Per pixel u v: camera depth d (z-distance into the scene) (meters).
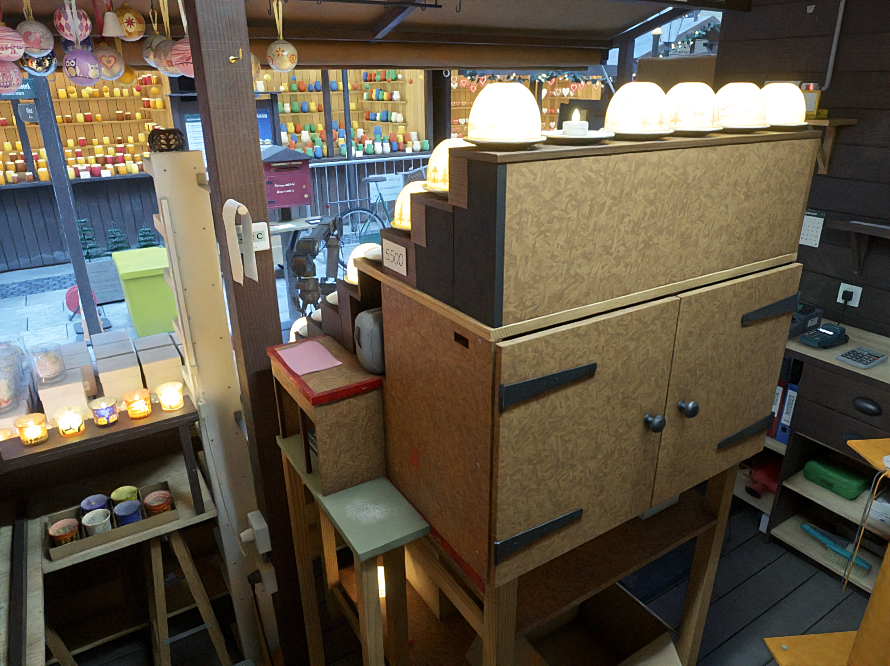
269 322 1.458
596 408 1.019
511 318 0.877
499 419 0.905
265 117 6.210
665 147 0.934
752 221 1.122
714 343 1.150
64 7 1.389
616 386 1.029
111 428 1.479
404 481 1.256
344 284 1.335
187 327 1.596
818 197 2.530
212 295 1.612
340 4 2.351
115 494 1.629
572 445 1.016
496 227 0.811
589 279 0.938
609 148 0.873
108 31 1.360
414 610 2.080
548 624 1.949
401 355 1.141
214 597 2.198
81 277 3.929
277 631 2.192
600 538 1.417
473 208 0.846
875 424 2.100
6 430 1.514
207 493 1.717
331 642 2.171
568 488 1.048
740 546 2.596
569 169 0.847
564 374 0.946
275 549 1.674
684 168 0.975
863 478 2.361
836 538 2.464
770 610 2.271
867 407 2.089
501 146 0.808
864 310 2.467
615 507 1.146
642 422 1.104
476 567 1.060
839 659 2.051
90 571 2.145
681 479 1.244
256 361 1.472
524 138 0.803
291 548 1.702
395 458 1.272
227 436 1.762
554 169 0.833
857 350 2.244
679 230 1.017
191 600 2.174
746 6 2.577
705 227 1.052
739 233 1.112
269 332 1.466
